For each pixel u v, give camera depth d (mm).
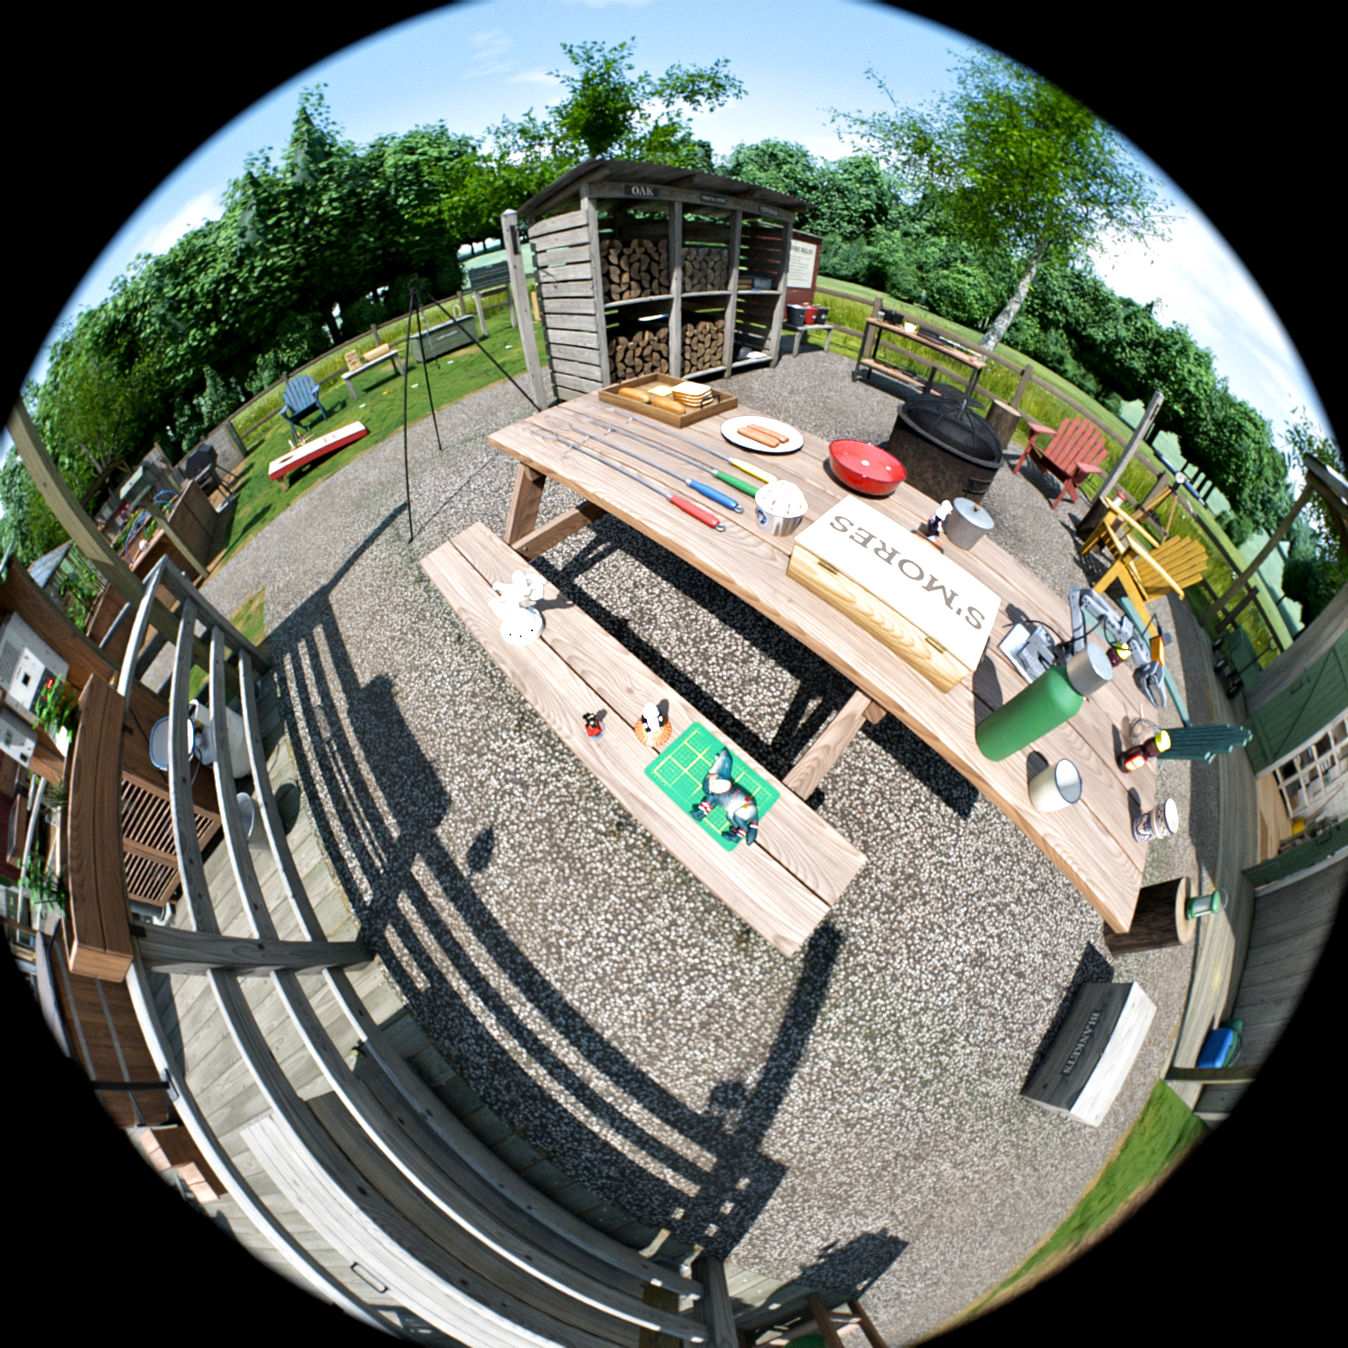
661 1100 783
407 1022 851
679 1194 559
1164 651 1636
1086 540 2190
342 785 1281
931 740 616
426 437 2813
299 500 2549
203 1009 562
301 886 908
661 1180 598
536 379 2525
